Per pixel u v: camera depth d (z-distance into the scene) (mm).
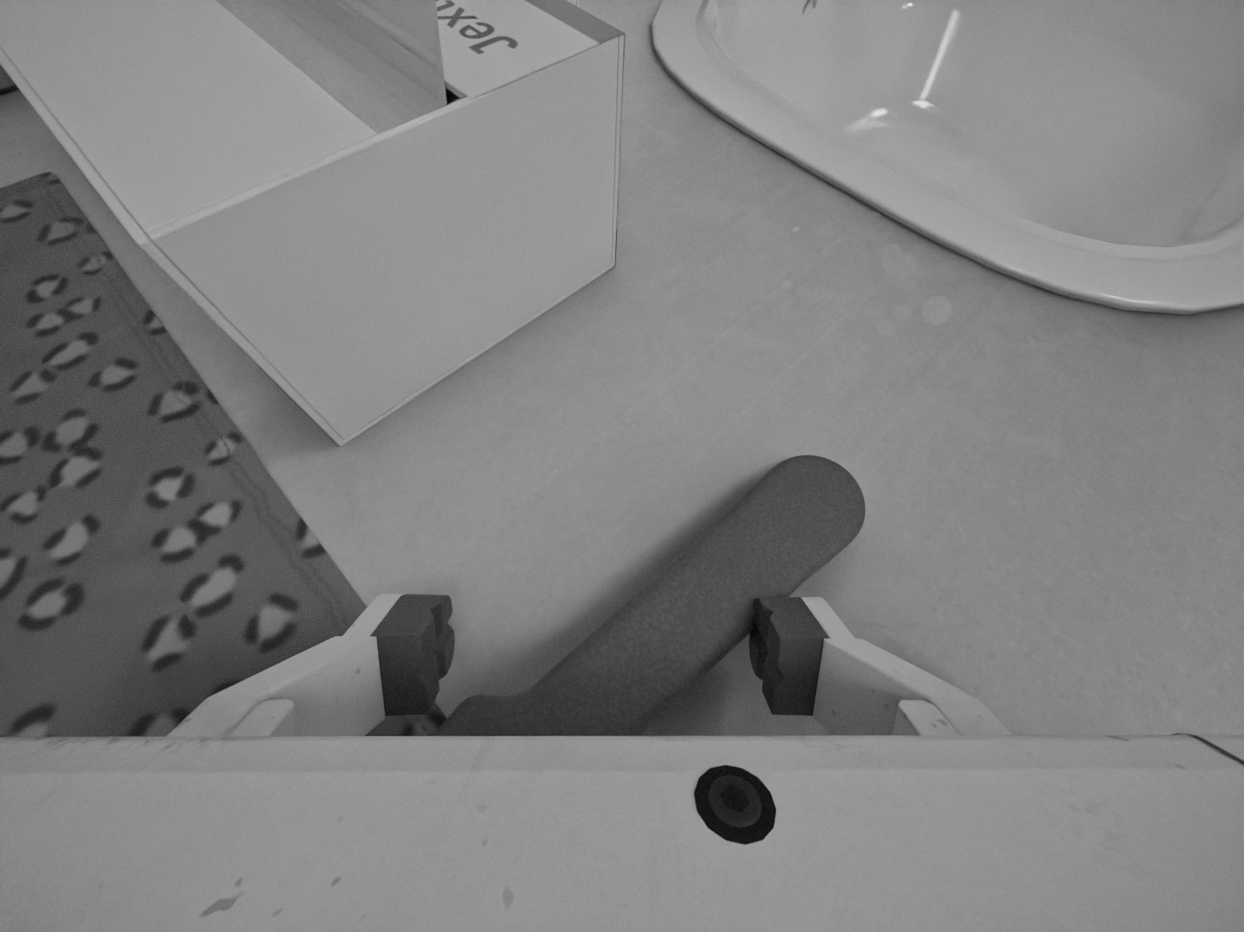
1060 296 193
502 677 122
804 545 122
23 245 181
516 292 159
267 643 122
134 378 156
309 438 150
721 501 146
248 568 130
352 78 133
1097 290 191
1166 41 369
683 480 149
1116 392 172
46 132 214
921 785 53
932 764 56
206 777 52
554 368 166
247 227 93
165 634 122
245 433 150
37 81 103
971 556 142
